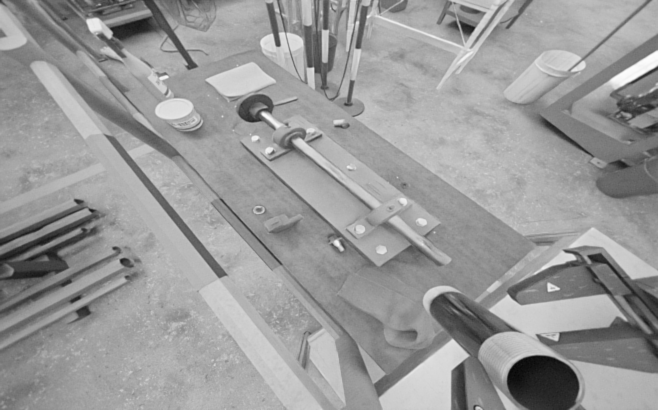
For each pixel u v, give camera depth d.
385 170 0.583
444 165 1.540
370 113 1.735
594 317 0.477
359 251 0.463
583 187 1.486
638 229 1.366
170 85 0.703
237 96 0.685
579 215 1.399
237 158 0.590
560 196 1.454
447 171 1.520
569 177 1.518
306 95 0.695
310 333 1.095
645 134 1.441
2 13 0.525
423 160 1.555
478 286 0.465
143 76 0.577
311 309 0.658
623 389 0.425
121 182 0.338
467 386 0.159
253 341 0.254
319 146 0.552
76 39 1.751
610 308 0.485
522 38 2.198
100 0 1.843
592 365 0.441
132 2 2.010
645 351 0.186
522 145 1.628
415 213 0.481
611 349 0.193
